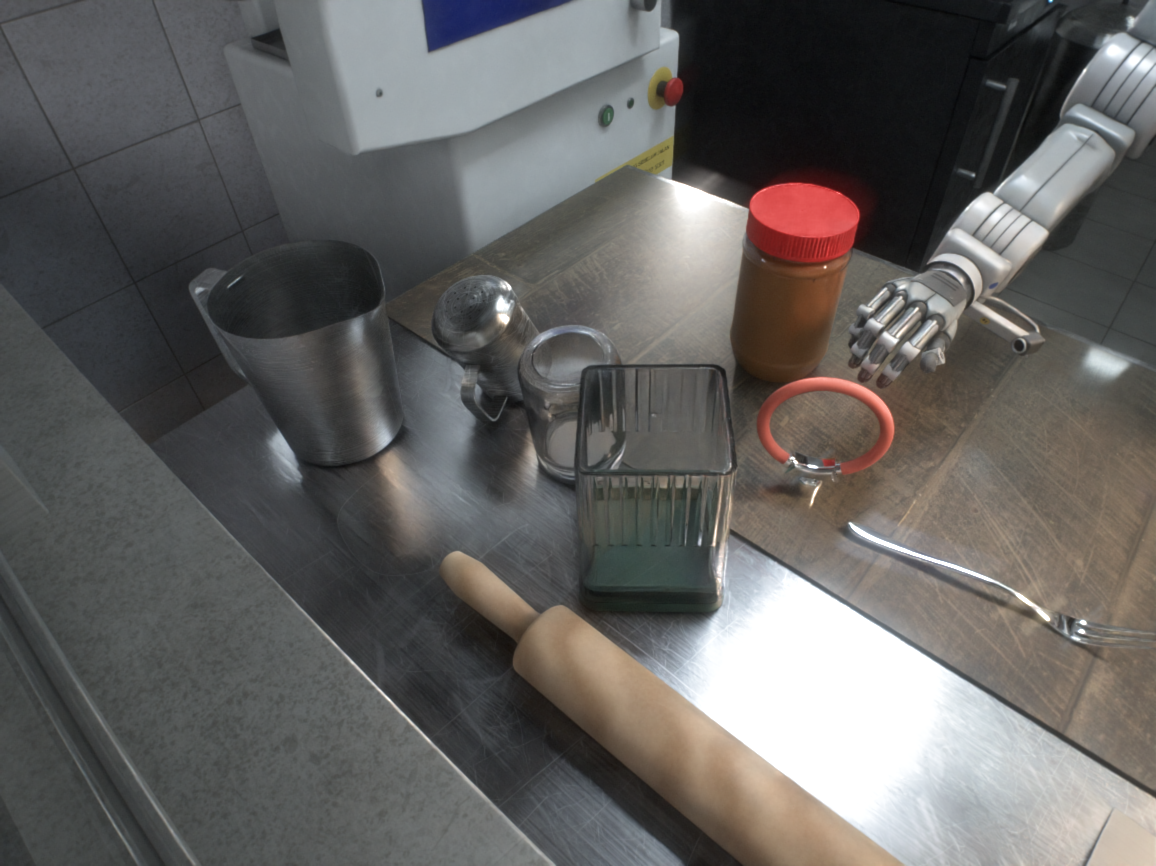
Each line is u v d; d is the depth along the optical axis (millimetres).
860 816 395
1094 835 381
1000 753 415
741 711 439
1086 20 1851
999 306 714
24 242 1004
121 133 1037
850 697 443
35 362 435
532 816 401
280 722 275
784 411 614
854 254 778
